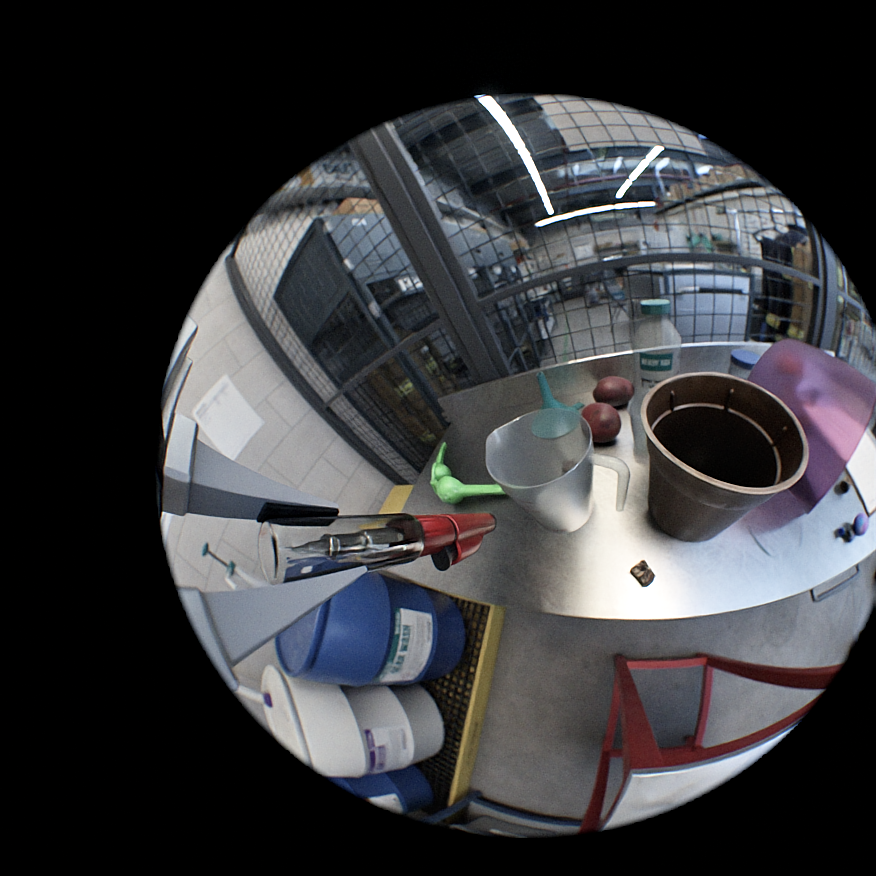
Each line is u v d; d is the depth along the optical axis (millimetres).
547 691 672
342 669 311
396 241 565
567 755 412
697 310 790
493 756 452
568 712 576
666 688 514
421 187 175
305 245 277
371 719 313
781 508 177
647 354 302
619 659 607
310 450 733
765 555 159
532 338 2481
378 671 405
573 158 1339
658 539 236
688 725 340
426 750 355
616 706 475
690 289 669
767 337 726
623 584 218
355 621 411
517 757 439
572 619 878
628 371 437
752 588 147
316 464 760
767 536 170
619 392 381
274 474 557
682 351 366
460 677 704
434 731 456
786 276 358
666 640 660
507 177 1813
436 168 1166
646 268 923
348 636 367
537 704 636
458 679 701
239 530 365
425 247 284
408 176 145
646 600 196
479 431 555
